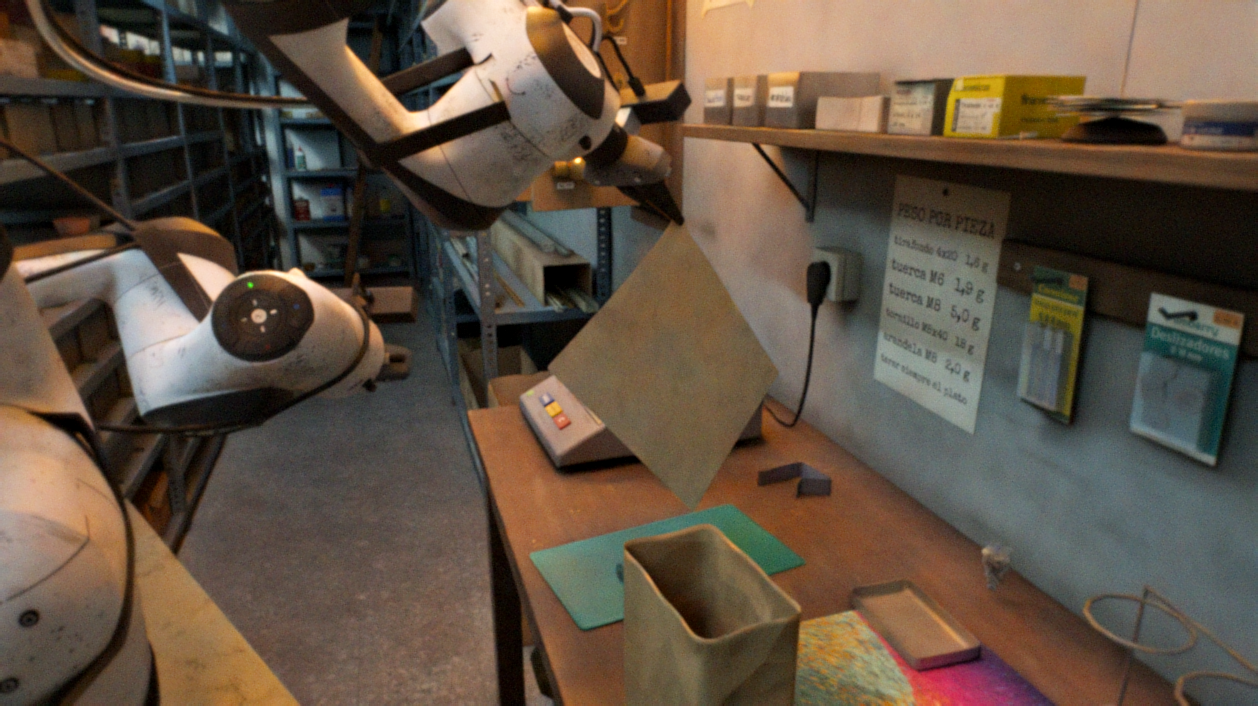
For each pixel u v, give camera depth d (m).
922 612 0.833
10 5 2.036
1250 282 0.643
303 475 3.147
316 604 2.332
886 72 1.067
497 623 1.463
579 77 0.593
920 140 0.750
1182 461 0.713
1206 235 0.674
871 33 1.091
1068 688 0.731
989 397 0.937
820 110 0.971
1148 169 0.532
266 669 0.771
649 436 0.918
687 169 1.771
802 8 1.254
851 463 1.191
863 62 1.114
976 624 0.821
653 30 1.755
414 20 4.186
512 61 0.585
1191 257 0.688
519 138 0.601
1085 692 0.726
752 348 0.992
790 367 1.398
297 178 6.546
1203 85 0.666
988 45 0.889
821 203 1.253
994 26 0.879
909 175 1.041
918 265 1.038
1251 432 0.653
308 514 2.846
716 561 0.620
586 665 0.761
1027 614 0.837
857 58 1.127
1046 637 0.801
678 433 0.941
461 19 0.613
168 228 0.641
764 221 1.442
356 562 2.547
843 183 1.189
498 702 1.540
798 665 0.756
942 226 0.987
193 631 0.826
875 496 1.090
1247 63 0.631
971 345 0.957
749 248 1.510
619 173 0.779
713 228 1.664
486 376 2.418
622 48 1.728
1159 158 0.524
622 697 0.720
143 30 4.244
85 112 2.244
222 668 0.772
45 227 2.573
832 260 1.163
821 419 1.312
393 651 2.131
